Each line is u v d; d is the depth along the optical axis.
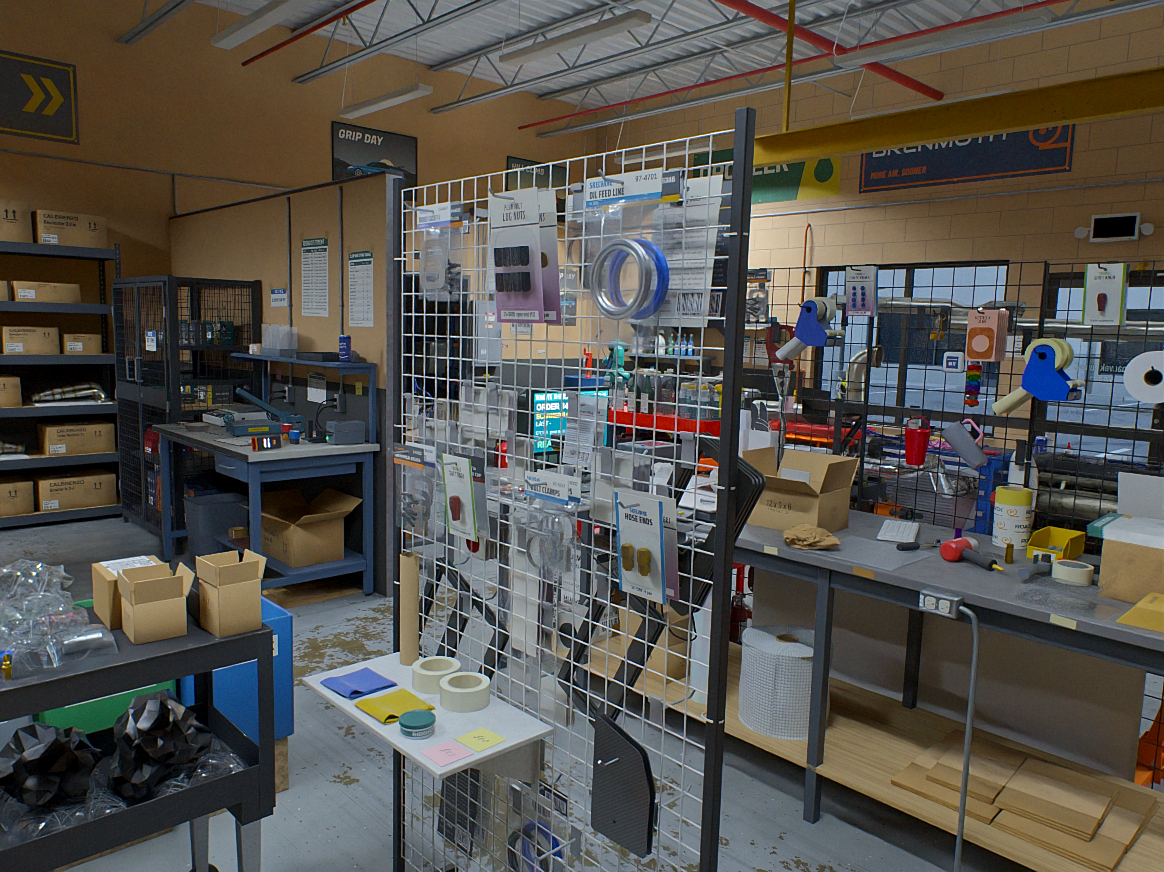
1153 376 2.503
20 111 6.426
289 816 2.771
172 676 1.869
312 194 5.339
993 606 2.306
